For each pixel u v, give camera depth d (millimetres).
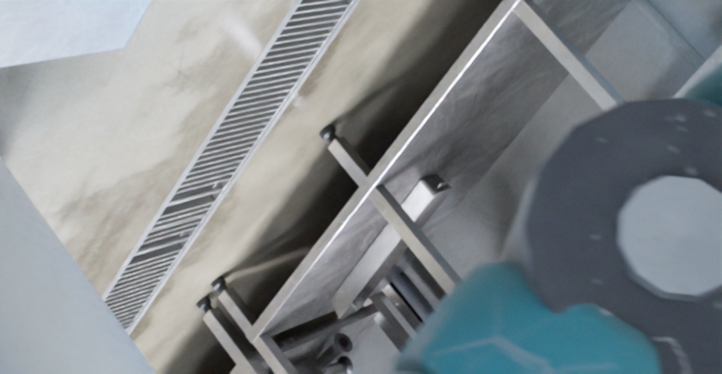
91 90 2594
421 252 3344
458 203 3984
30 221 2371
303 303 3770
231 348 3805
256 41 2868
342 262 3709
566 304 74
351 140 3651
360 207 3451
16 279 2263
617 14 3574
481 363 73
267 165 3417
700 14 3534
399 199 3603
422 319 4127
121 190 3003
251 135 3227
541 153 3898
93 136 2736
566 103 3820
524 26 3200
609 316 74
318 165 3638
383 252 3713
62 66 2464
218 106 2989
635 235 75
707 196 76
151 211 3187
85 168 2818
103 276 3299
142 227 3224
